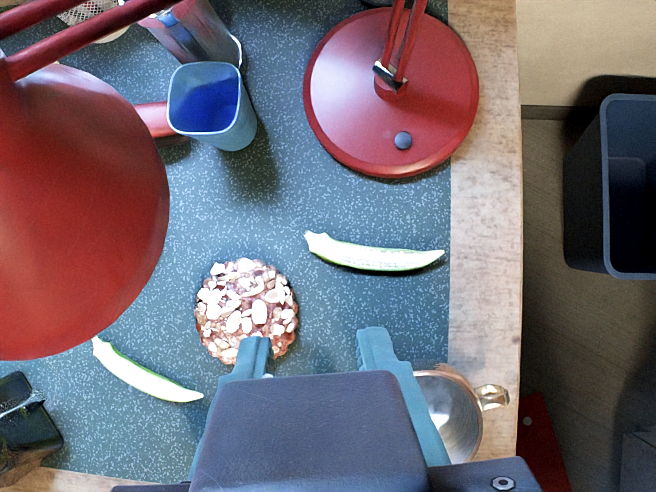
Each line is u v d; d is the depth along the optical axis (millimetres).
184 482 122
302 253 569
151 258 247
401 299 554
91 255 214
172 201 590
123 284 231
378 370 102
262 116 582
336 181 569
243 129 522
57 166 193
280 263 571
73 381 594
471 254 548
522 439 1226
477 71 557
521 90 1110
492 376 539
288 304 553
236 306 554
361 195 565
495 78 554
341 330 560
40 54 173
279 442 81
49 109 193
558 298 1248
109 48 611
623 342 1222
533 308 1254
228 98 567
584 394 1227
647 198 1218
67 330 223
